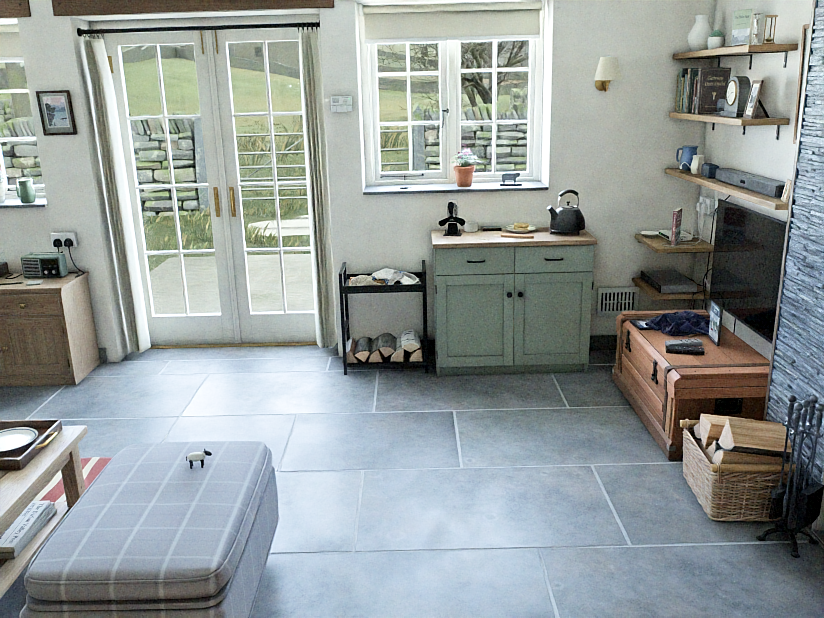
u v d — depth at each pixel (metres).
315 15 4.385
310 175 4.440
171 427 3.787
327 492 3.135
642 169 4.380
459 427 3.697
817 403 2.717
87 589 1.943
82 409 4.031
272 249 4.818
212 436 3.674
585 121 4.302
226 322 4.953
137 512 2.210
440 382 4.264
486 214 4.458
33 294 4.212
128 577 1.951
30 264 4.376
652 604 2.408
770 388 3.065
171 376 4.467
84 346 4.494
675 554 2.659
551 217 4.203
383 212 4.457
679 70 4.173
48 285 4.238
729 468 2.765
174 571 1.958
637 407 3.758
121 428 3.789
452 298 4.194
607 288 4.575
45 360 4.335
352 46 4.188
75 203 4.445
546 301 4.197
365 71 4.474
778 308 2.984
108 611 1.975
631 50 4.190
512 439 3.557
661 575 2.548
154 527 2.132
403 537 2.807
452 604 2.436
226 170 4.667
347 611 2.417
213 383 4.342
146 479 2.394
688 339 3.592
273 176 4.683
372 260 4.541
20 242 4.514
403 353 4.403
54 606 1.970
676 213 4.073
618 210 4.449
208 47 4.447
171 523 2.151
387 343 4.432
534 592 2.482
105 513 2.206
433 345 4.682
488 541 2.767
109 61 4.481
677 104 4.219
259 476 2.459
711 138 4.229
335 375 4.412
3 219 4.474
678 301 4.610
